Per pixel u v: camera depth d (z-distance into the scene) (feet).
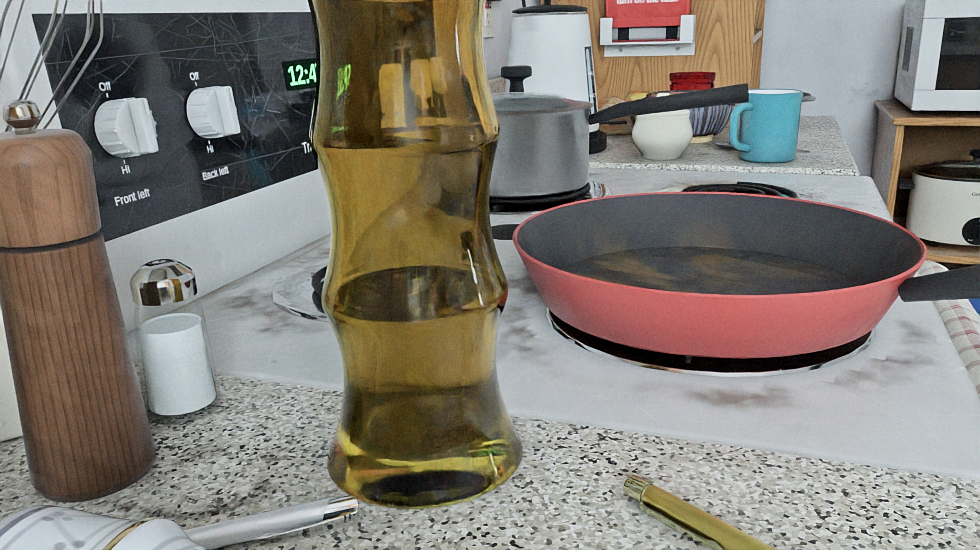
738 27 5.337
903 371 1.580
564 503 1.162
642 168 3.759
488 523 1.122
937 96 6.211
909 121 6.219
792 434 1.361
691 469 1.237
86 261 1.145
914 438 1.334
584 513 1.137
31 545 0.658
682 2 5.277
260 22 2.395
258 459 1.309
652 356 1.678
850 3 7.408
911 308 1.905
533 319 1.920
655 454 1.283
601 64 5.717
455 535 1.099
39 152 1.072
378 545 1.083
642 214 2.297
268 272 2.361
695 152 4.024
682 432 1.383
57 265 1.116
